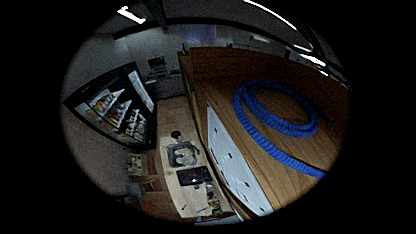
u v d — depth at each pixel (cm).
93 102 63.5
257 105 13.7
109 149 81.0
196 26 171.2
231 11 69.1
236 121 12.5
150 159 118.9
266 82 19.4
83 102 32.3
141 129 141.2
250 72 29.2
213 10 72.0
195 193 40.3
